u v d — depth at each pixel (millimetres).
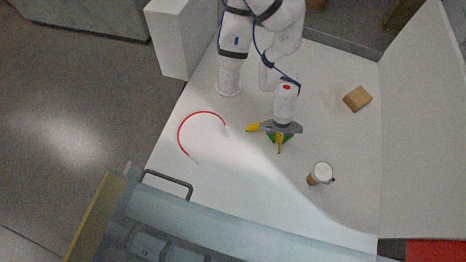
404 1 2536
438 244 516
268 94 1019
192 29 890
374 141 925
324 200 807
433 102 656
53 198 1714
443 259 492
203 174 845
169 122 941
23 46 2573
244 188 824
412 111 756
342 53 1171
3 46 2572
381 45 2722
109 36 2594
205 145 898
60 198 1718
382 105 1001
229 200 803
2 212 1636
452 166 527
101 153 1921
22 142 1941
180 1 761
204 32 1040
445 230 494
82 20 2410
